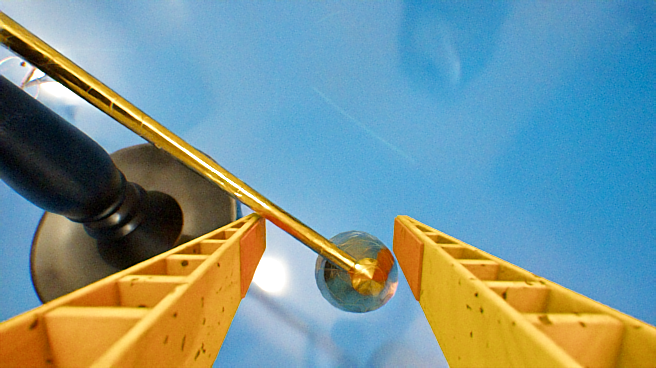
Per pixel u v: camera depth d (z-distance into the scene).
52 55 0.134
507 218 0.280
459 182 0.297
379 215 0.284
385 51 0.377
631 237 0.270
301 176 0.303
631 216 0.278
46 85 0.365
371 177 0.301
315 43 0.386
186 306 0.059
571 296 0.060
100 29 0.408
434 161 0.308
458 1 0.417
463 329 0.069
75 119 0.341
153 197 0.269
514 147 0.313
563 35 0.384
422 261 0.098
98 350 0.050
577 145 0.313
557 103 0.337
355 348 0.236
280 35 0.394
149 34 0.401
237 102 0.346
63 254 0.269
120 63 0.378
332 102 0.344
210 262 0.073
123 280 0.063
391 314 0.246
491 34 0.387
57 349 0.050
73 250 0.272
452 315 0.074
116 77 0.368
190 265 0.077
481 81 0.353
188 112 0.342
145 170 0.306
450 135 0.321
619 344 0.052
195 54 0.382
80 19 0.418
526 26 0.393
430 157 0.310
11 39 0.136
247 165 0.310
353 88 0.352
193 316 0.062
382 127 0.327
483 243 0.270
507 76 0.356
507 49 0.375
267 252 0.271
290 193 0.295
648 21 0.394
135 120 0.125
